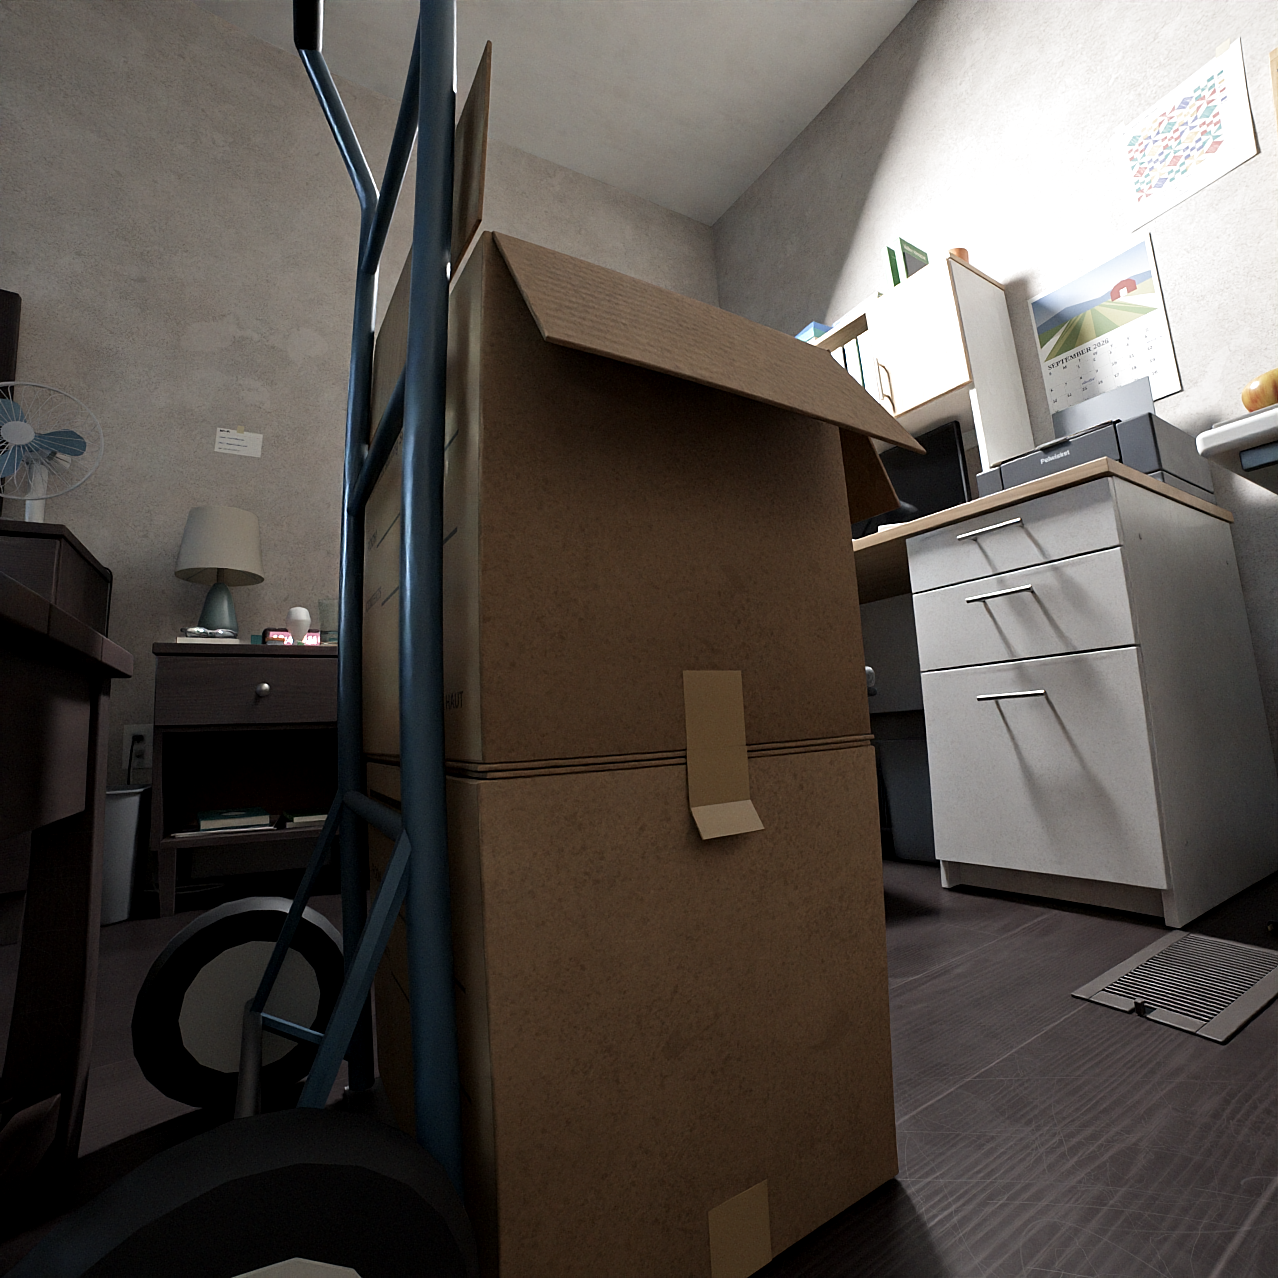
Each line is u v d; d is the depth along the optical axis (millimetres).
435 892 342
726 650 442
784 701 463
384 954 594
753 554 468
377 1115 561
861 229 2227
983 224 1821
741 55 2169
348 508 661
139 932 1159
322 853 614
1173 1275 380
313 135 2083
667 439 442
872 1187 439
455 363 424
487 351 379
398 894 337
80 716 504
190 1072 561
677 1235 357
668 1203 357
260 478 1865
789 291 2555
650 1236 348
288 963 614
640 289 430
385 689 580
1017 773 1103
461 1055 367
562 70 2193
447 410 434
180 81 1894
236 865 1680
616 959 365
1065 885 1070
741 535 464
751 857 424
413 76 489
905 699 1963
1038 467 1323
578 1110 339
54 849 507
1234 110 1341
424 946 335
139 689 1634
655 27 2063
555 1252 321
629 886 376
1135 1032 632
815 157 2422
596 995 355
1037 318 1684
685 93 2306
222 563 1552
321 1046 310
